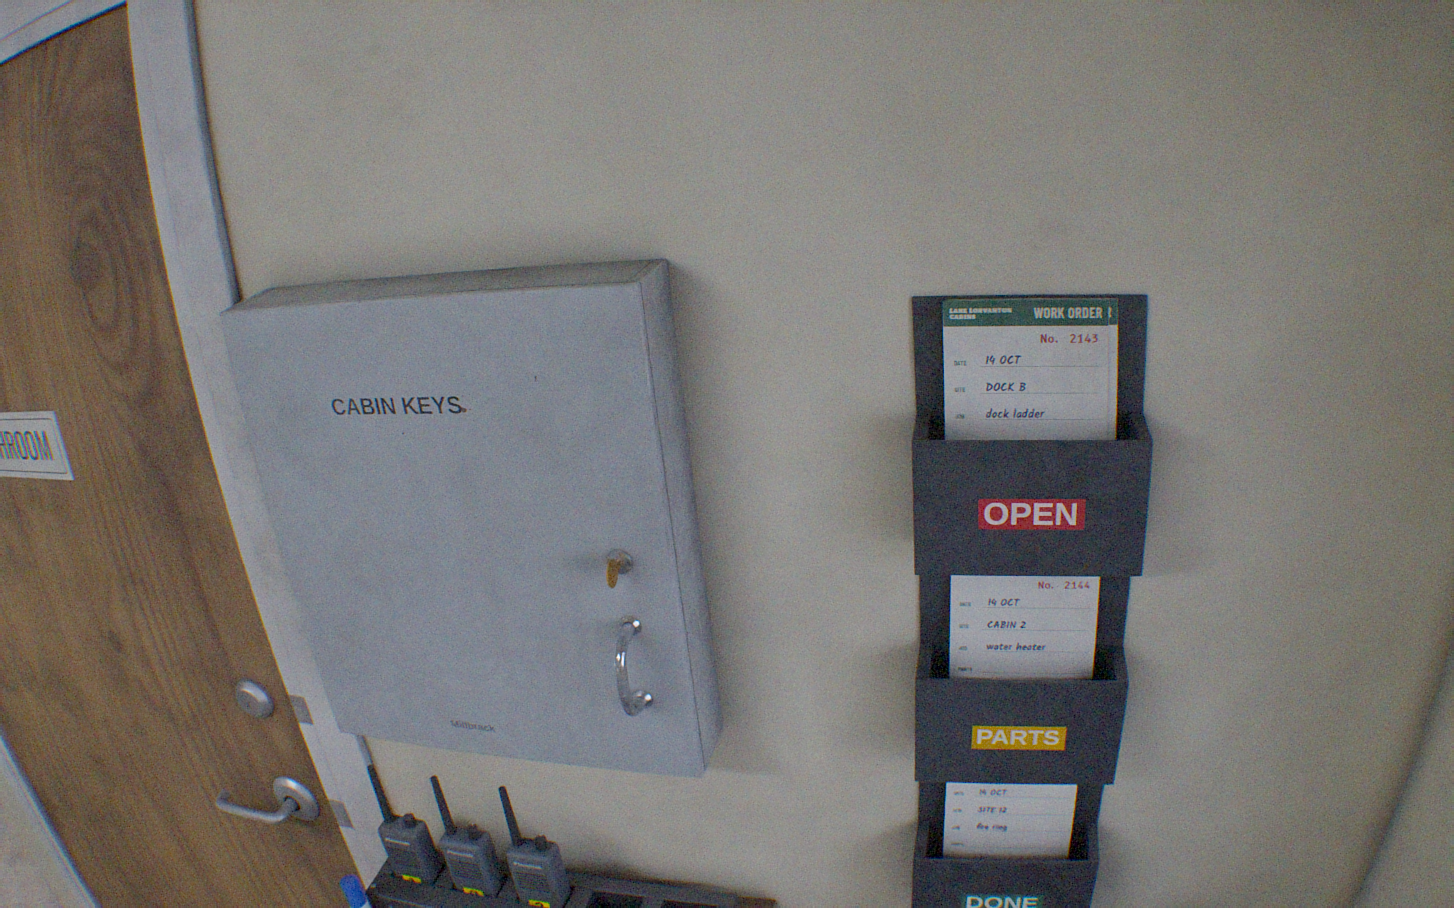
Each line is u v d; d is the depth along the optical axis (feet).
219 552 3.883
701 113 2.765
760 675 3.446
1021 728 3.029
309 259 3.245
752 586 3.314
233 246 3.301
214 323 3.382
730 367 3.039
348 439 3.130
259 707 4.110
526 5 2.752
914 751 3.423
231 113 3.104
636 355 2.780
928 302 2.806
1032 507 2.744
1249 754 3.119
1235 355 2.649
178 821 4.838
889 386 2.943
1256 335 2.611
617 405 2.852
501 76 2.853
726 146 2.785
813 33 2.607
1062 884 3.247
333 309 2.959
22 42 3.155
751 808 3.700
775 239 2.856
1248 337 2.620
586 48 2.765
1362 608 2.818
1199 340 2.662
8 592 4.515
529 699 3.363
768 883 3.845
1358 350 2.538
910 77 2.592
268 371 3.110
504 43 2.811
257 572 3.810
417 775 4.088
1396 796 3.036
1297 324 2.565
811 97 2.677
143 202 3.328
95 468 3.916
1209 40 2.344
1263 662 2.978
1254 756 3.117
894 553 3.146
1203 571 2.916
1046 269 2.701
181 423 3.672
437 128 2.961
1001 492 2.752
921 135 2.646
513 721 3.424
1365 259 2.437
